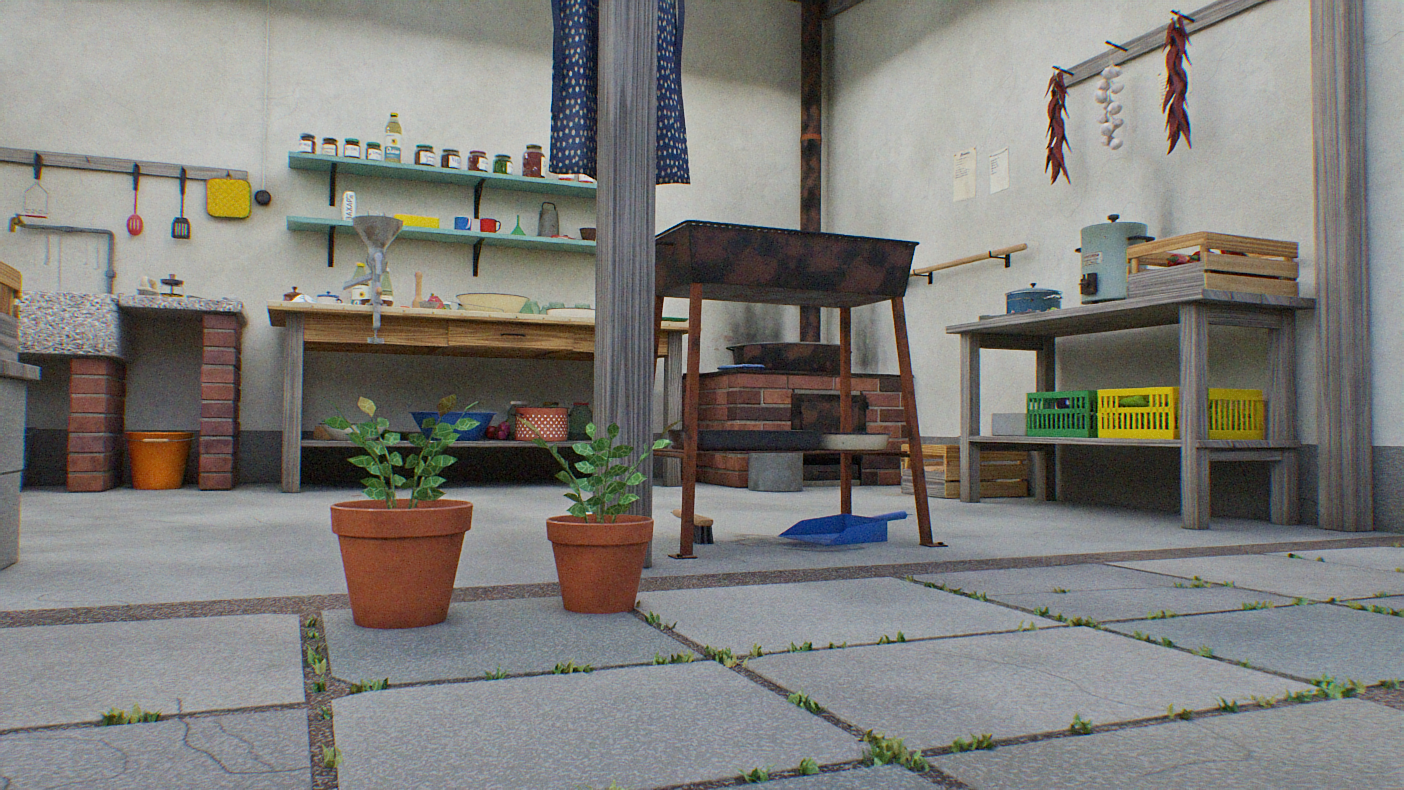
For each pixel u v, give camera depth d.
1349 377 2.816
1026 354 4.223
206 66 4.574
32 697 0.999
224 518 2.909
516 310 4.518
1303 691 1.045
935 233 4.846
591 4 2.122
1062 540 2.537
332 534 2.520
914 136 5.030
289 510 3.196
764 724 0.937
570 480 1.533
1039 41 4.191
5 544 1.875
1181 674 1.137
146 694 1.015
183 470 4.191
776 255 2.310
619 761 0.830
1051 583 1.808
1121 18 3.772
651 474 1.983
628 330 1.974
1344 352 2.828
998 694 1.046
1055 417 3.403
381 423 1.495
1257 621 1.459
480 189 4.918
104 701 0.988
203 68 4.568
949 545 2.407
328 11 4.790
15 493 1.939
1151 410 3.022
